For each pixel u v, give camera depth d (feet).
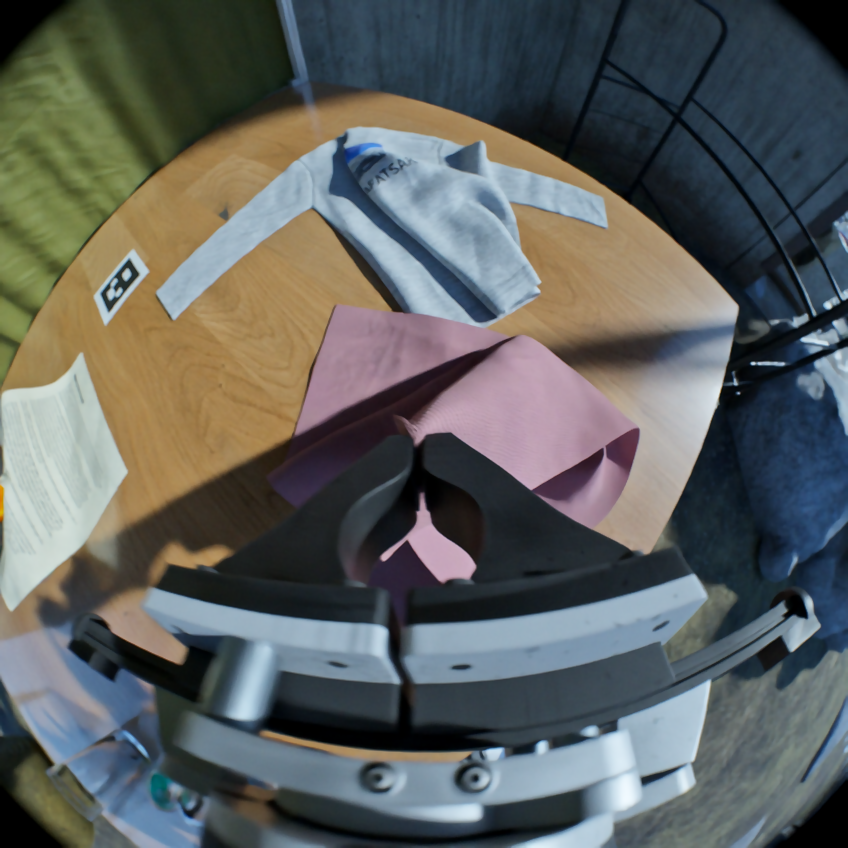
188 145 1.245
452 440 0.316
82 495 0.708
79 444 0.746
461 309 0.830
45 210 0.613
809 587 2.475
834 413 1.870
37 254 0.714
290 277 0.862
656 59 1.805
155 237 0.933
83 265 0.935
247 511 0.725
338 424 0.768
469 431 0.388
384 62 1.682
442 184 0.848
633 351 0.824
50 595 0.607
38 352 0.835
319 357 0.799
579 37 2.236
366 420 0.707
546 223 0.919
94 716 0.488
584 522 0.721
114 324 0.845
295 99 1.167
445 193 0.852
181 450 0.753
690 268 0.914
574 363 0.811
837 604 1.732
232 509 0.724
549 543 0.177
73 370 0.806
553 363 0.657
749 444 3.151
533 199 0.936
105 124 0.587
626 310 0.854
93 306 0.870
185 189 0.997
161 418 0.771
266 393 0.787
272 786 0.520
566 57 2.767
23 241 0.582
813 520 2.134
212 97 0.966
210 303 0.848
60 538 0.598
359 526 0.240
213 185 0.988
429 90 2.313
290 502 0.667
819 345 1.206
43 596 0.599
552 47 2.491
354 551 0.229
